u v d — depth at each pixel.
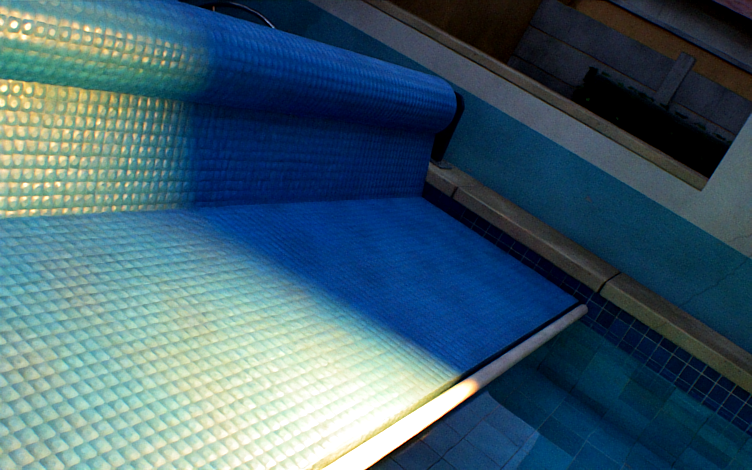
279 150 1.765
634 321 2.280
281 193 1.820
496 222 2.437
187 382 1.018
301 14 3.035
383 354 1.372
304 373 1.184
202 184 1.560
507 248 2.447
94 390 0.912
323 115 1.862
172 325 1.126
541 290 2.229
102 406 0.894
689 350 2.193
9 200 1.164
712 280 2.407
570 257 2.343
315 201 1.966
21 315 0.971
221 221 1.562
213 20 1.428
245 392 1.063
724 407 2.175
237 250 1.473
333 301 1.474
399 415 1.230
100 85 1.240
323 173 1.963
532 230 2.424
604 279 2.301
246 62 1.493
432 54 2.795
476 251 2.270
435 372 1.407
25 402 0.836
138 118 1.356
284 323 1.299
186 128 1.472
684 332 2.199
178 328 1.127
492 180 2.721
